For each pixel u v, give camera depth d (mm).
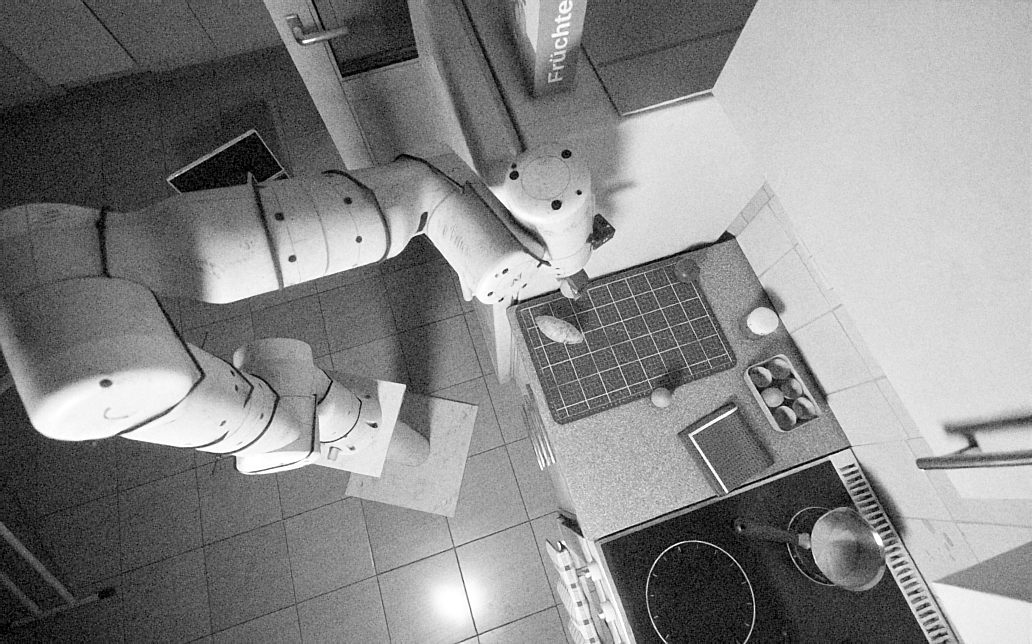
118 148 2370
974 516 775
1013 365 366
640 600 897
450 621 1675
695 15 692
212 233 391
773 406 991
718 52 667
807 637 877
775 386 1037
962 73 342
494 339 1400
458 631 1665
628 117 634
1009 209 339
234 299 437
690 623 884
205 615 1681
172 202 396
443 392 1953
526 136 624
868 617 888
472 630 1666
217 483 1831
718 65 659
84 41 2234
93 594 1689
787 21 469
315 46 1273
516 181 516
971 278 377
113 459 1861
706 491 965
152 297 393
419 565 1736
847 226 473
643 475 975
